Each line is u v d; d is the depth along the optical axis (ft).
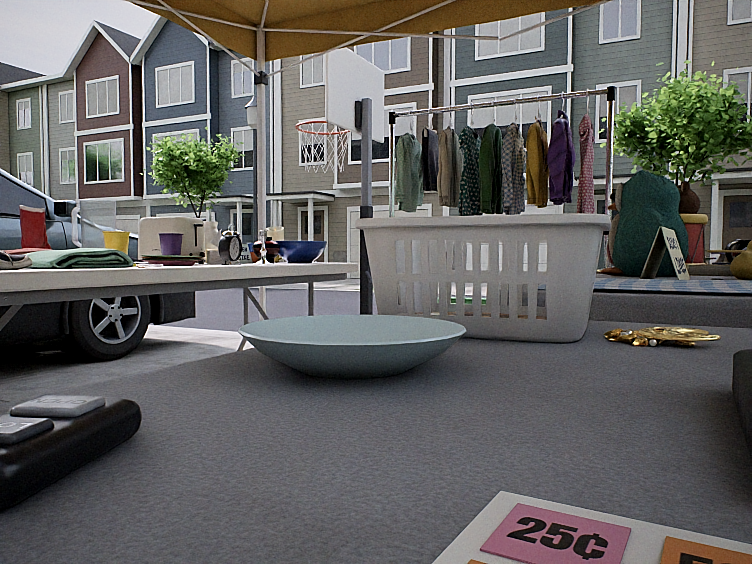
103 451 0.583
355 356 0.876
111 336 14.350
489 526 0.436
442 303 1.432
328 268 8.377
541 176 8.637
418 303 1.799
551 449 0.617
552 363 1.105
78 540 0.418
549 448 0.620
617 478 0.538
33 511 0.465
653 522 0.449
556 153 8.209
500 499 0.485
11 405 0.788
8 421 0.525
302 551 0.404
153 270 5.542
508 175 8.448
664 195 3.671
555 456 0.596
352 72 13.102
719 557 0.389
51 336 12.684
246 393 0.860
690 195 6.429
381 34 10.079
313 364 0.912
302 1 10.489
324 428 0.689
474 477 0.539
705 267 3.997
